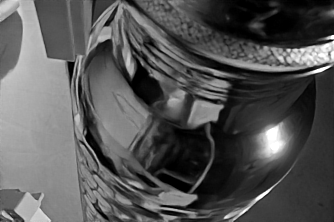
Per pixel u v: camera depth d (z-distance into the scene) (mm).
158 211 128
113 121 111
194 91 91
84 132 122
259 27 67
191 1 68
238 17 66
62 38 76
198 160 107
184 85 91
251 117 98
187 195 114
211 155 107
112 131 112
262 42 69
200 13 69
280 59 70
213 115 96
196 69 84
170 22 70
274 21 66
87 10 75
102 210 161
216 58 77
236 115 96
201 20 69
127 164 113
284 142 113
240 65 77
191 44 76
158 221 141
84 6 69
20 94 518
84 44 80
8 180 460
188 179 110
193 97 92
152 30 78
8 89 518
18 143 485
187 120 101
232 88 86
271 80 78
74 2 66
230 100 91
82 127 122
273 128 109
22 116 504
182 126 104
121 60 105
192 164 108
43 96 525
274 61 70
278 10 64
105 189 137
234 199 118
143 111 106
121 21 98
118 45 104
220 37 69
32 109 512
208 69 78
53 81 540
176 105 97
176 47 77
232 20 67
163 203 120
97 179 138
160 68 91
